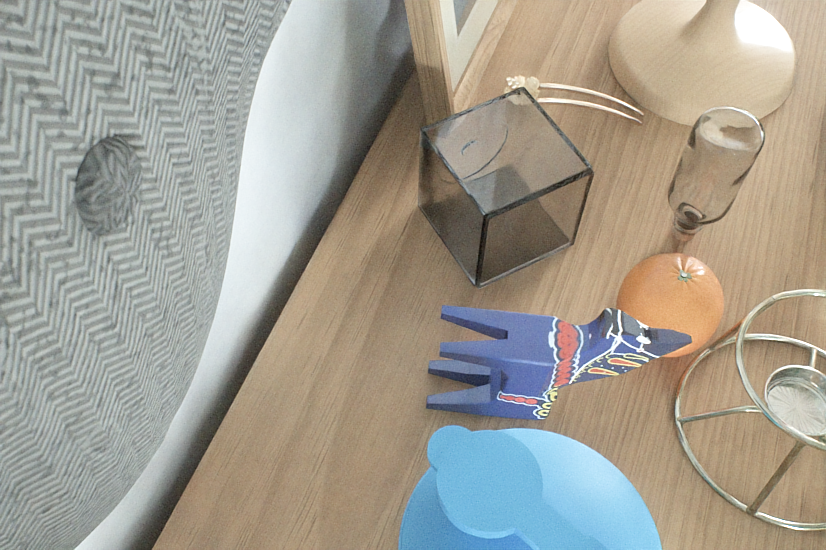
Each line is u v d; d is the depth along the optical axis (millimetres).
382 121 717
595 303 573
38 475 165
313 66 537
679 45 669
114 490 211
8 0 120
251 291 554
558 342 476
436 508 312
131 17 145
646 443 521
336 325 561
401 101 668
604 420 528
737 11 696
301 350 551
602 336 458
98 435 178
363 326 561
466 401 517
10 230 130
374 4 609
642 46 675
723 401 536
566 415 529
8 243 130
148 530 518
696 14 662
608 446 519
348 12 566
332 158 624
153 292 178
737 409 509
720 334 561
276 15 194
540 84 664
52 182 138
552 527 288
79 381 162
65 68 134
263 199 526
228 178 213
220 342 531
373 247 594
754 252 596
